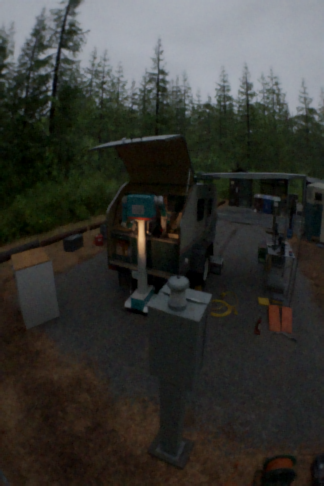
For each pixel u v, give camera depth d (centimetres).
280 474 73.2
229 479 101.9
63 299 338.6
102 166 2323.9
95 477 101.4
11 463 79.4
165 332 100.3
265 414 153.1
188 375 99.3
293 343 238.9
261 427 141.1
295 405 151.5
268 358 223.1
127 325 292.5
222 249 627.5
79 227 802.9
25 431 115.0
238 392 184.5
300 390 166.4
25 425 120.6
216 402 176.6
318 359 198.9
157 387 196.4
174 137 263.2
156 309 100.1
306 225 784.5
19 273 232.9
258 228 930.5
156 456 124.5
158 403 177.8
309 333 250.2
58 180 906.1
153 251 343.7
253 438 132.9
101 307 329.7
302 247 665.2
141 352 244.2
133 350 246.5
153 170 378.7
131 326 291.1
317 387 161.0
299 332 257.5
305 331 256.5
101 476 103.5
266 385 185.9
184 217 316.2
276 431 132.5
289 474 70.2
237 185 1622.1
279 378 190.5
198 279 359.1
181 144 308.3
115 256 383.8
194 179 357.4
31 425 123.7
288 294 365.6
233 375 207.1
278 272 466.3
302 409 143.9
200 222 404.0
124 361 227.9
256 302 348.6
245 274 460.7
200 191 384.8
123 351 243.3
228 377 205.3
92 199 995.8
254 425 145.0
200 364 110.5
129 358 233.2
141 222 305.0
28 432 115.7
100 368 212.8
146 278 324.7
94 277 430.0
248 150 2109.2
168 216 333.4
